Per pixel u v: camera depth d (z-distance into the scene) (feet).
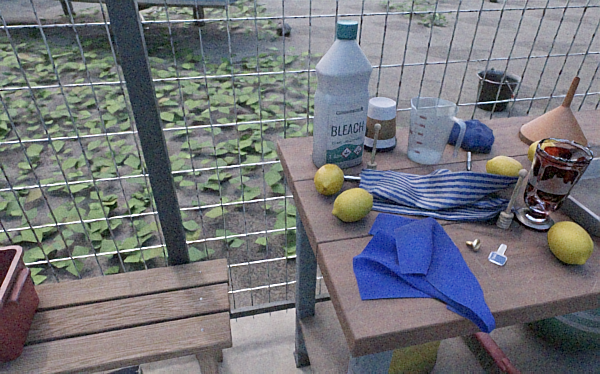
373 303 1.769
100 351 2.955
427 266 1.864
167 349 2.973
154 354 2.943
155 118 2.882
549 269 1.948
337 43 2.292
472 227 2.205
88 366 2.860
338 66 2.284
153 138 2.964
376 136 2.469
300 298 3.716
